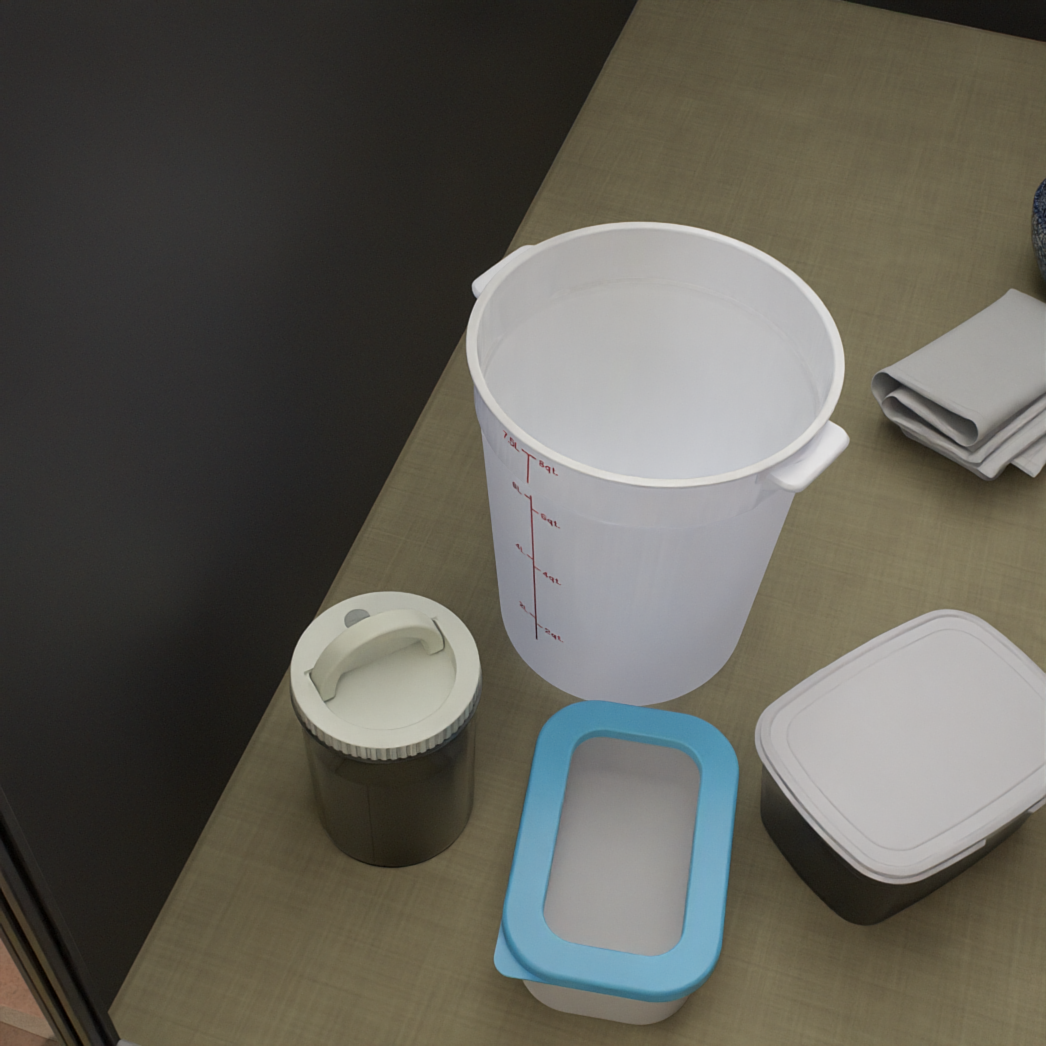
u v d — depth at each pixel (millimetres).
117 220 681
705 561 929
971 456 1175
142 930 948
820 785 931
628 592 948
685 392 1082
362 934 966
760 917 983
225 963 951
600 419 1108
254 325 864
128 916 919
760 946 970
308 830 1011
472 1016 935
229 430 869
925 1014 946
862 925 981
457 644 922
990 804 928
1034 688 982
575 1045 926
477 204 1248
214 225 779
